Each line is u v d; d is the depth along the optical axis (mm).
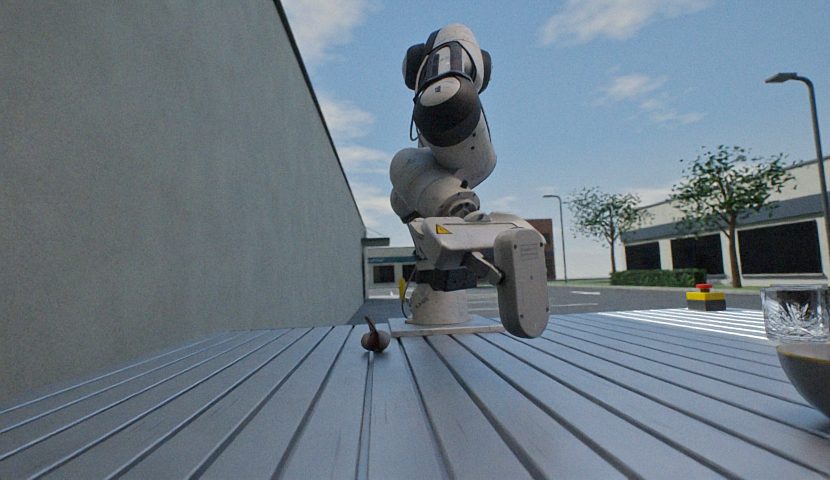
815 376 293
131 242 1332
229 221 2190
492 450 285
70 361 1058
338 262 7357
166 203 1557
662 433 302
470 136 542
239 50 2445
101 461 292
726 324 845
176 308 1604
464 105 510
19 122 933
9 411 435
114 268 1244
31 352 943
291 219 3682
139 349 1355
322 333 961
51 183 1017
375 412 376
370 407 395
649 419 331
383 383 479
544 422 334
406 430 328
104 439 344
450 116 511
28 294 941
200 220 1842
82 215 1119
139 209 1382
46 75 1013
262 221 2792
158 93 1527
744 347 604
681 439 290
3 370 873
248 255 2479
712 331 762
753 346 608
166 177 1563
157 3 1542
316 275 4930
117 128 1281
